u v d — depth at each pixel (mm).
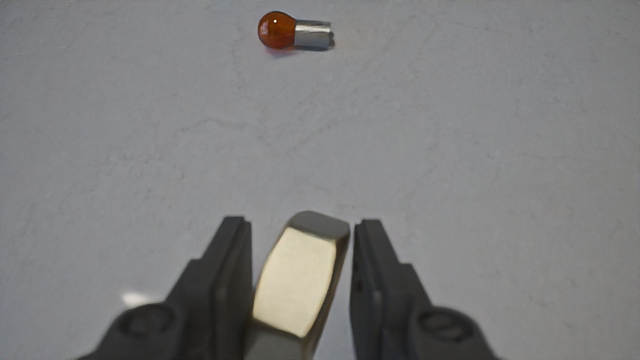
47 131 225
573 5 275
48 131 225
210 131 223
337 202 200
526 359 162
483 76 242
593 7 273
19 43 263
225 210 198
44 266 185
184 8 279
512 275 180
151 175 209
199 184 206
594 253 184
